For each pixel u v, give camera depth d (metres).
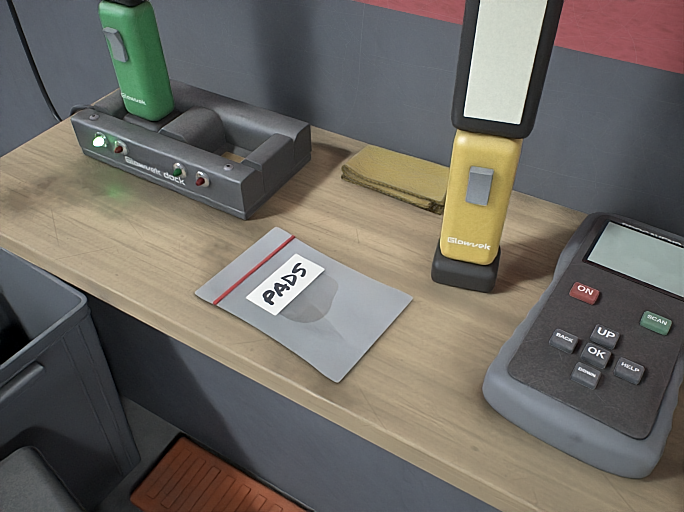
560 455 0.350
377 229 0.491
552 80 0.450
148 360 1.237
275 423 1.098
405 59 0.503
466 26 0.320
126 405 1.450
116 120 0.538
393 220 0.498
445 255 0.429
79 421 1.105
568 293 0.396
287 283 0.443
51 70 0.782
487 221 0.396
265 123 0.532
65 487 0.875
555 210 0.505
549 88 0.455
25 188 0.535
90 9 0.670
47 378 0.990
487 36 0.317
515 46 0.316
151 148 0.507
